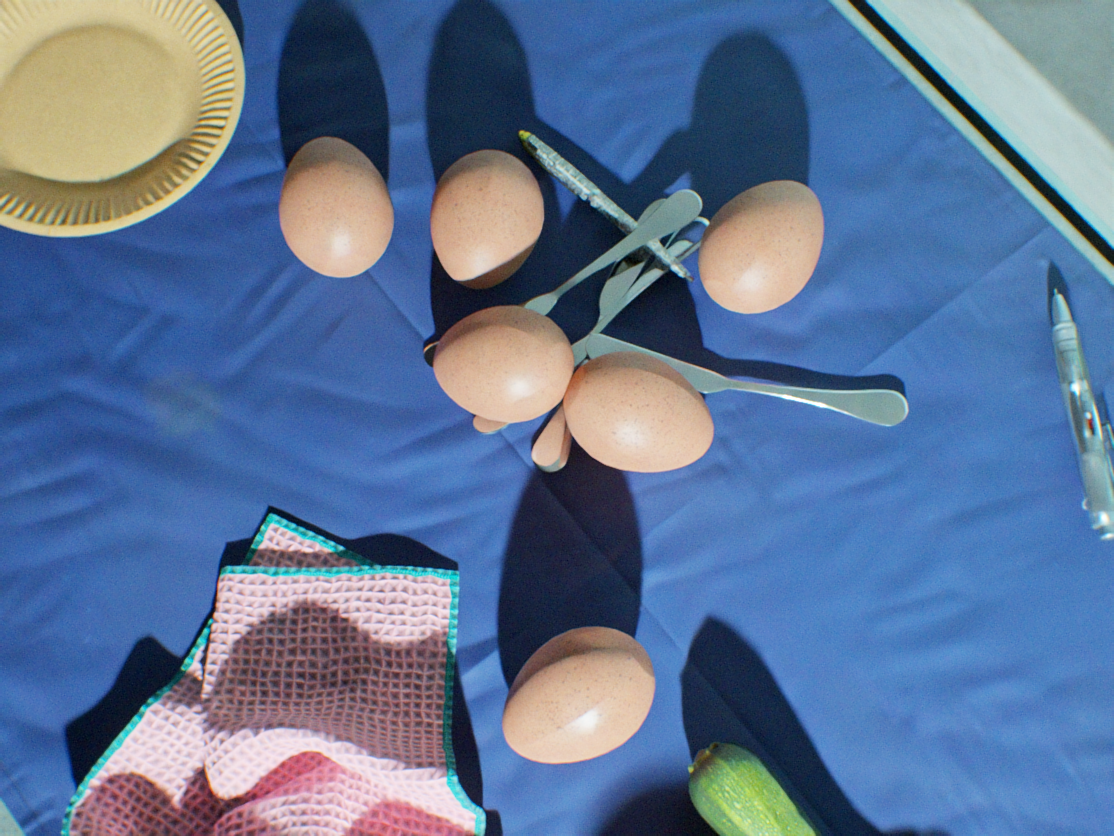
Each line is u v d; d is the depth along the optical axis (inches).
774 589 31.20
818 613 31.03
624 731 28.63
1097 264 33.38
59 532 31.79
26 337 33.16
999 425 32.21
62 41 35.35
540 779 30.09
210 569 31.50
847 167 34.14
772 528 31.59
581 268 33.47
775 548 31.46
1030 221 33.66
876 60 34.97
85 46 35.28
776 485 31.88
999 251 33.45
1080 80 12.86
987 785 29.93
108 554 31.63
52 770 30.28
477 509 31.81
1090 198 13.28
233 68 34.50
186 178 33.68
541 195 32.44
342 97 34.88
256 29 35.47
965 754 30.12
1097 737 30.18
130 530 31.78
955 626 30.91
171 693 30.34
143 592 31.37
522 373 30.19
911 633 30.88
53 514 31.92
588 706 28.20
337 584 31.05
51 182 34.27
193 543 31.68
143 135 34.54
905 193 33.92
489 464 32.11
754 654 30.79
